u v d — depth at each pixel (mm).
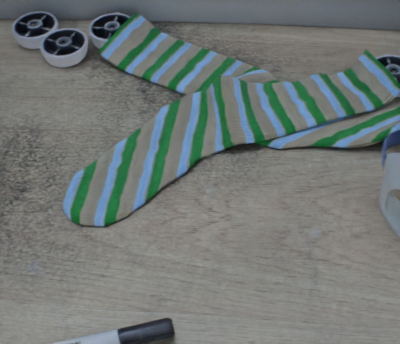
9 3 1039
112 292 752
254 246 783
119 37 974
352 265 762
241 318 727
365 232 789
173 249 784
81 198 823
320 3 993
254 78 919
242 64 959
